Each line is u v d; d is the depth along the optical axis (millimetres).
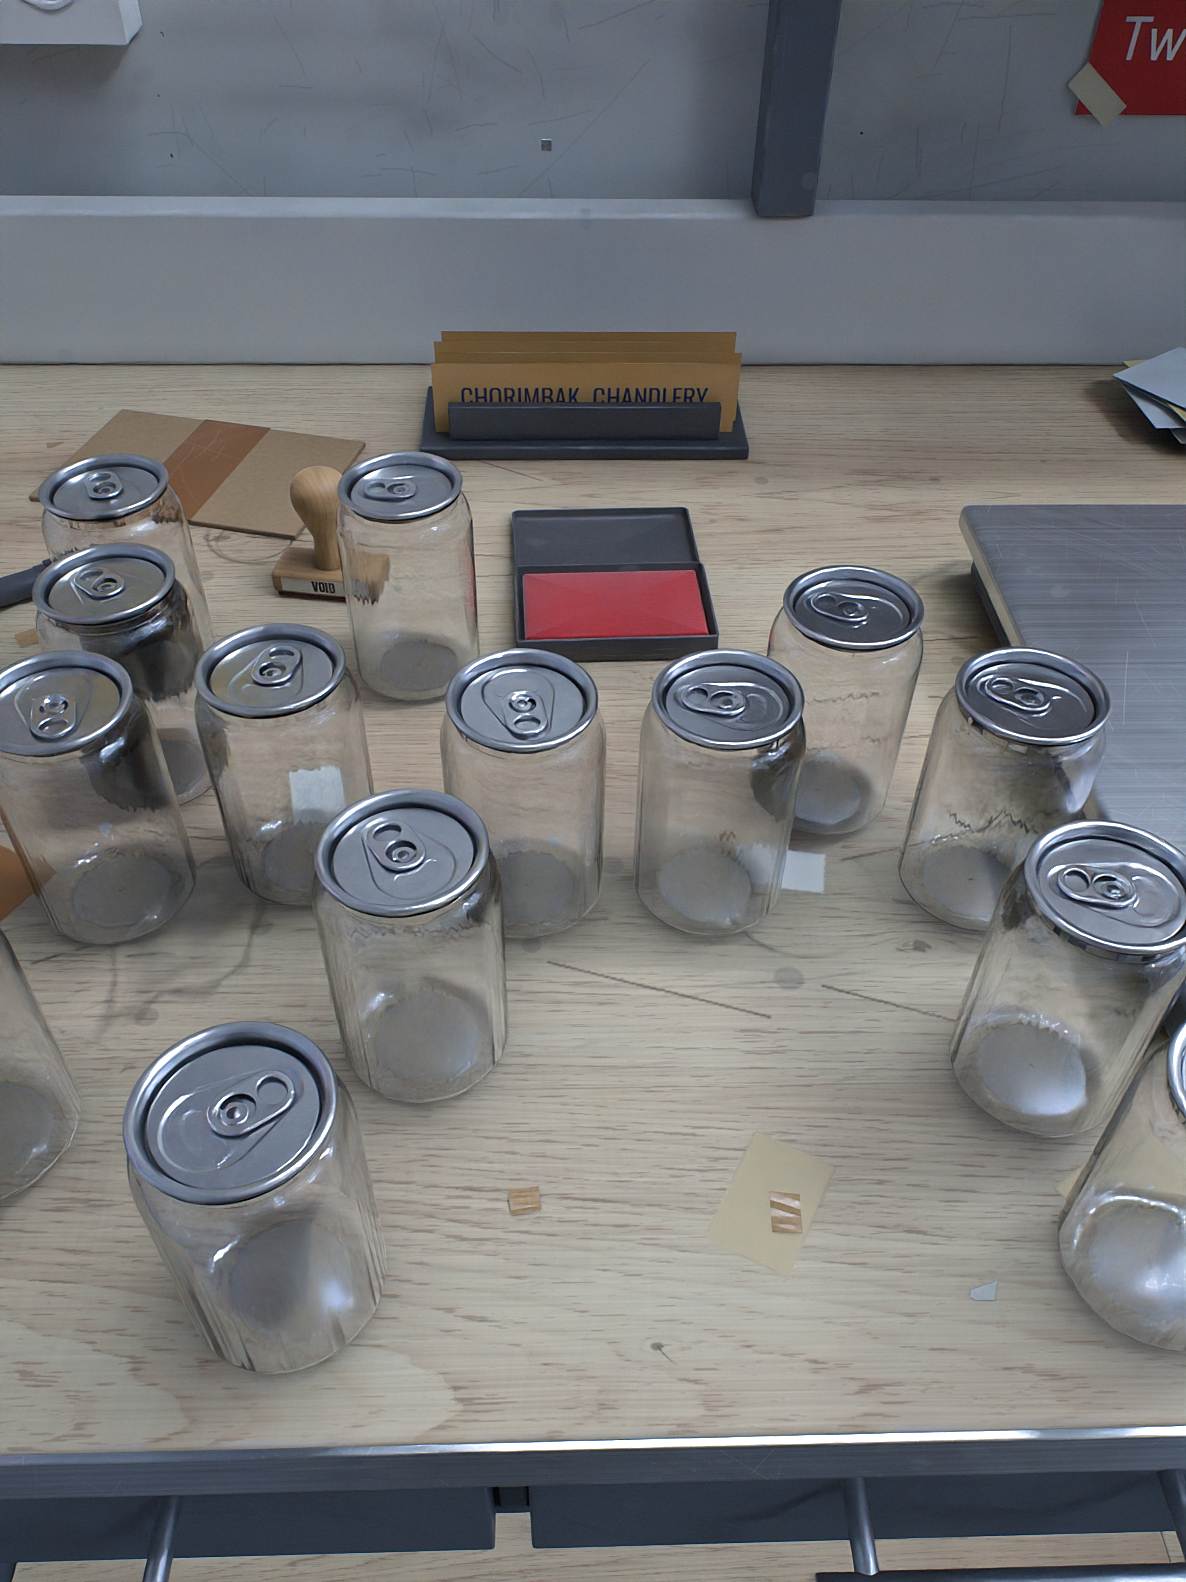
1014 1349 421
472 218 864
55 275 883
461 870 426
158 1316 425
